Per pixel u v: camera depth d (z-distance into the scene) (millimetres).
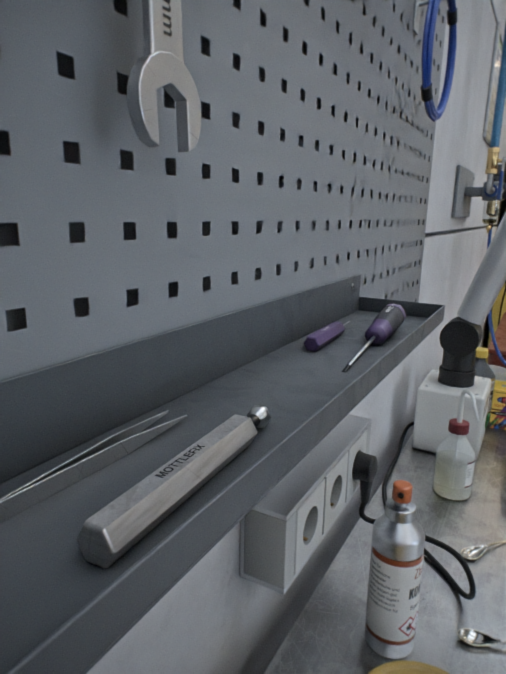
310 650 542
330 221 553
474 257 1923
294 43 429
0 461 232
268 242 435
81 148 252
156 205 305
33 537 197
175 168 342
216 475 245
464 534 745
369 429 687
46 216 239
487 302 939
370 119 624
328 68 496
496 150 1275
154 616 389
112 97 265
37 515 211
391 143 775
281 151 434
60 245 248
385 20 624
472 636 563
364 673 517
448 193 1259
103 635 146
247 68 372
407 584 510
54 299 249
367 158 634
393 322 512
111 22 258
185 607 427
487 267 925
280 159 434
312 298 531
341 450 597
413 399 1213
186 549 178
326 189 532
